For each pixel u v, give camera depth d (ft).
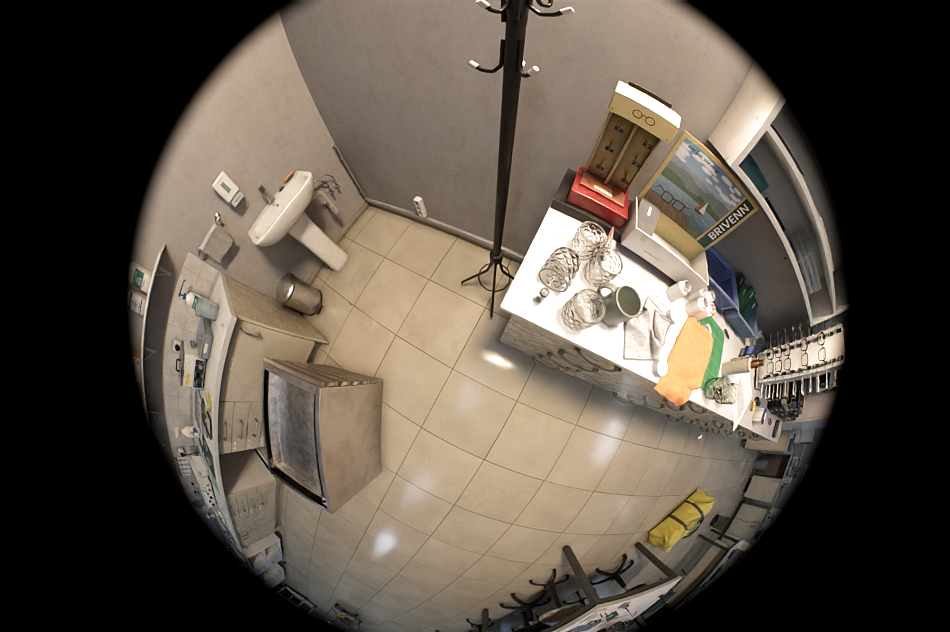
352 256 4.883
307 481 1.590
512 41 0.513
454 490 3.171
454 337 4.261
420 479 3.226
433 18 0.582
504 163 1.557
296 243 3.597
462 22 0.651
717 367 1.374
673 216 1.411
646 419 3.596
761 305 1.275
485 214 3.799
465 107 1.813
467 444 3.554
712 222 1.095
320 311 4.371
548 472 3.323
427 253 4.887
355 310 4.404
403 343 4.194
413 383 3.935
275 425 1.844
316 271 4.624
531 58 0.971
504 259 4.848
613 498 2.915
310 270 4.410
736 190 0.653
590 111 1.291
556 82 1.147
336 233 4.802
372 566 1.756
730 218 0.888
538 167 2.316
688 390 1.319
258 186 1.871
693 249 1.510
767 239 0.729
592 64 0.793
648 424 3.546
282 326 2.718
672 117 0.627
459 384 3.958
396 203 4.835
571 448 3.496
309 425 2.025
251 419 1.791
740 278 1.372
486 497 3.124
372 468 2.883
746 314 1.414
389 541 2.390
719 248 1.493
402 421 3.660
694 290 1.460
